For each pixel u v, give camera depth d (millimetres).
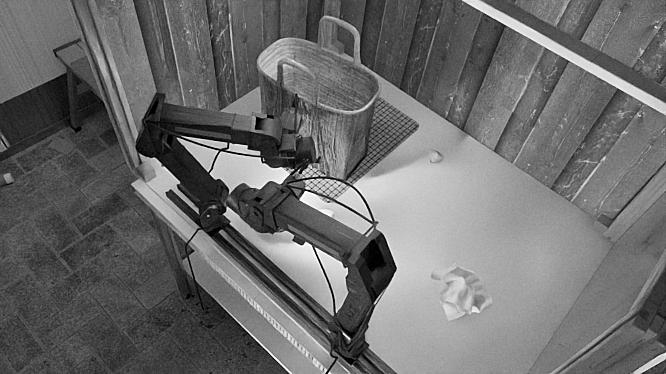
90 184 2546
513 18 819
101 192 2526
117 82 1290
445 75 1696
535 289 1456
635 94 756
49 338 2101
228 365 2108
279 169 1614
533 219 1596
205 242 1445
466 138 1767
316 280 1407
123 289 2251
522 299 1434
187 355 2115
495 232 1555
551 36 801
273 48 1510
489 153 1738
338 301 1378
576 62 788
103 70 1237
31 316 2146
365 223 1529
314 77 1298
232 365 2109
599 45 1302
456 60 1631
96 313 2179
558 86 1444
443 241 1519
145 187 1532
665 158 1355
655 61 1234
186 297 2235
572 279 1486
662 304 575
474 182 1659
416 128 1768
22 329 2112
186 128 1121
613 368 608
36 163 2587
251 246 1426
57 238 2361
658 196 1386
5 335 2091
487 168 1698
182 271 2076
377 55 1855
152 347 2120
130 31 1279
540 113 1534
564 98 1453
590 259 1531
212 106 1690
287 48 1546
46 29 2348
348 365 1283
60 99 2619
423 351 1321
